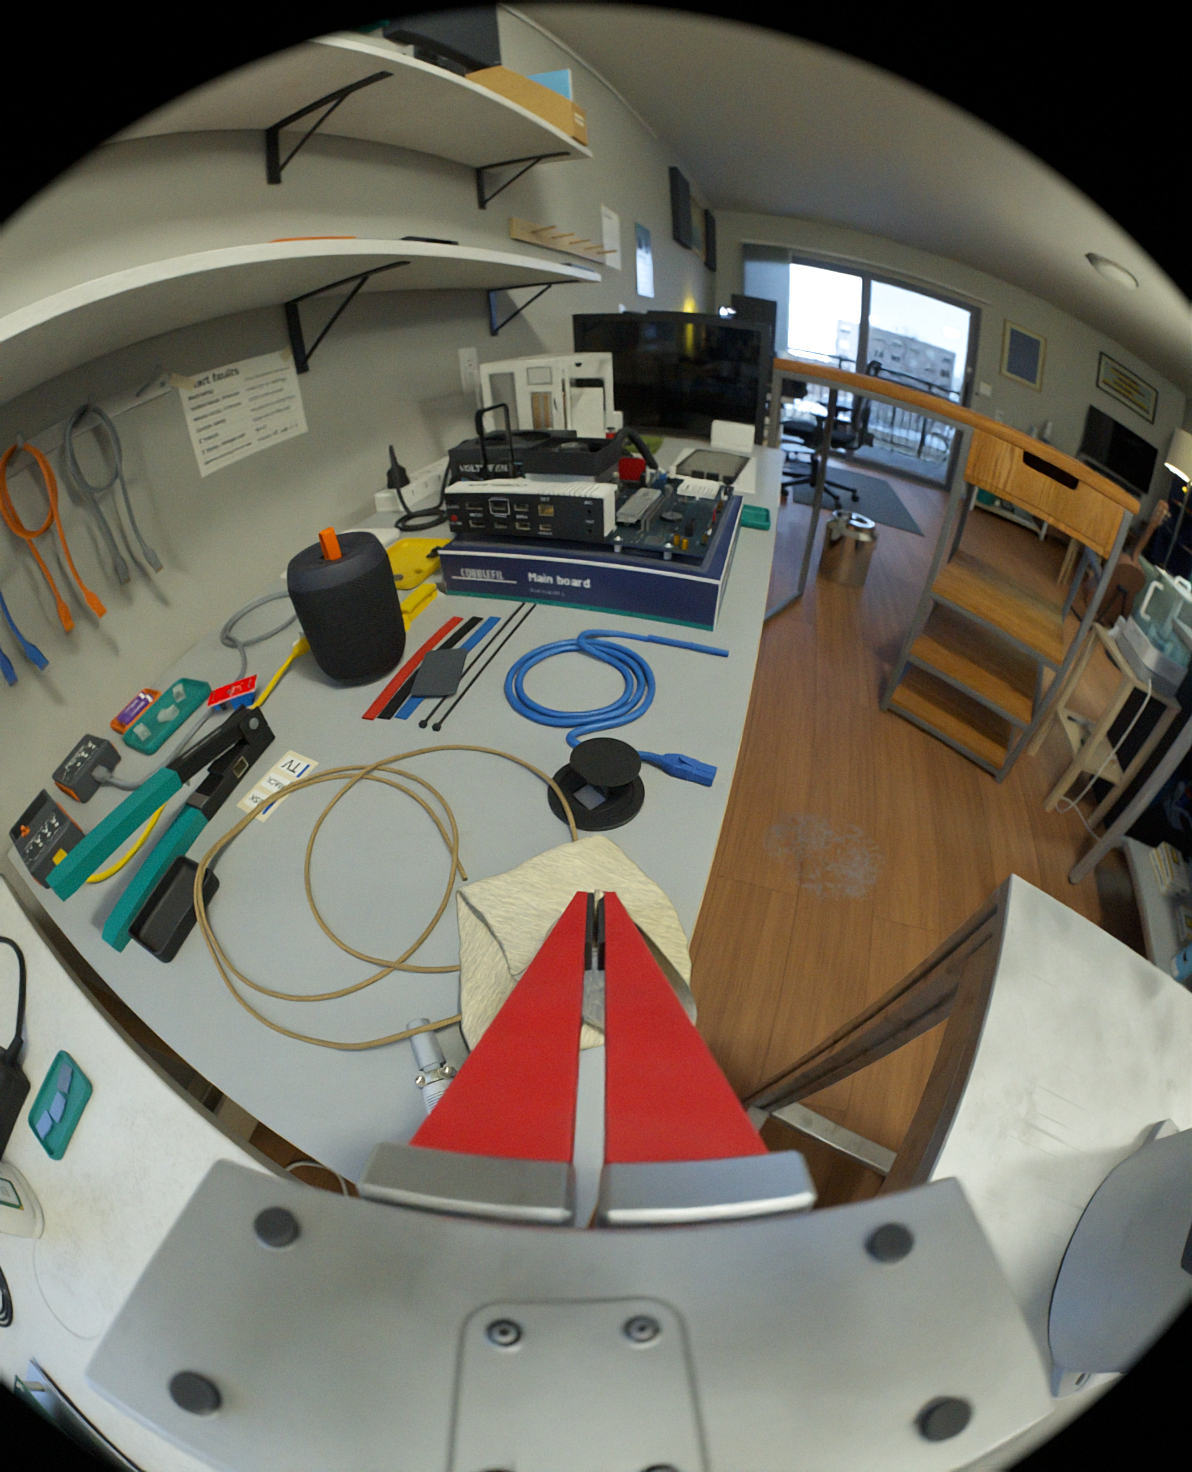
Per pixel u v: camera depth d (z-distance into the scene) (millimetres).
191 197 193
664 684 403
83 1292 111
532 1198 61
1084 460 2350
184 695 450
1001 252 1077
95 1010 241
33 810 343
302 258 265
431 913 287
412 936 278
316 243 261
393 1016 248
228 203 245
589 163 813
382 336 650
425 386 811
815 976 986
